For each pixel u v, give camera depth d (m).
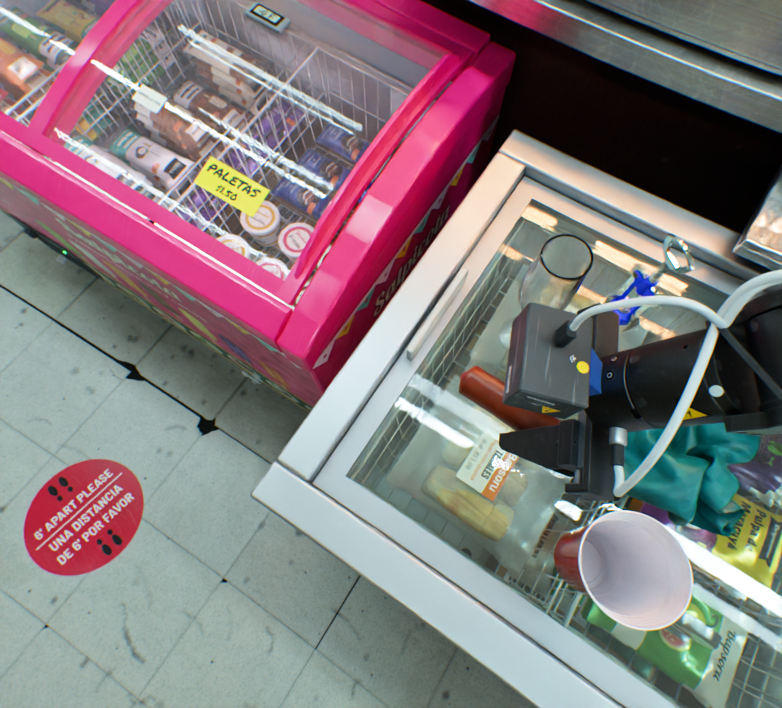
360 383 0.673
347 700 1.293
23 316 1.635
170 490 1.458
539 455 0.396
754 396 0.307
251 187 0.803
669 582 0.503
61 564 1.399
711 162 0.899
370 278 0.858
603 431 0.369
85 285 1.670
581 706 0.556
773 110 0.680
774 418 0.271
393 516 0.638
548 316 0.340
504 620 0.588
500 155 0.792
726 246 0.737
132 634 1.344
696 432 0.667
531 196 0.793
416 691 1.298
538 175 0.790
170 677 1.313
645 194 0.767
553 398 0.320
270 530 1.421
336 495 0.646
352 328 0.918
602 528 0.584
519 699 1.293
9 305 1.647
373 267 0.842
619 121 0.927
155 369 1.576
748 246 0.682
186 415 1.529
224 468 1.477
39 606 1.369
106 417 1.528
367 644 1.331
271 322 0.777
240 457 1.487
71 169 0.852
